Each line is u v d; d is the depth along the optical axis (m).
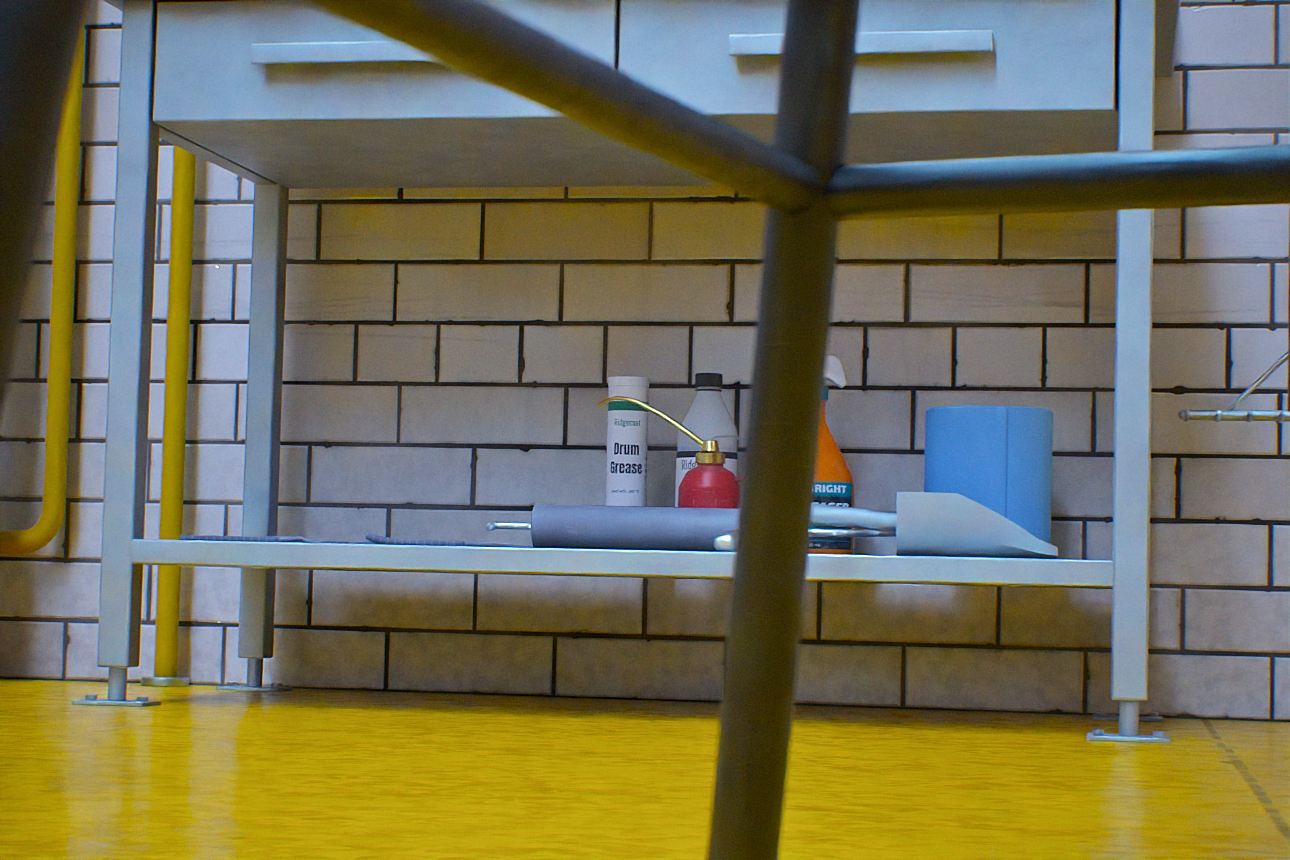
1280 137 3.315
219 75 2.982
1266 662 3.273
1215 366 3.311
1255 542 3.286
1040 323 3.360
